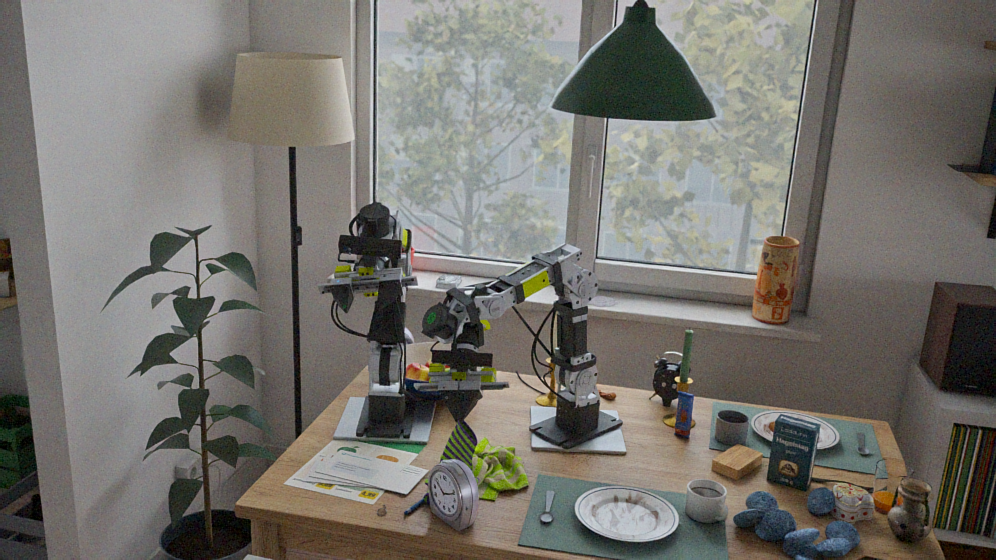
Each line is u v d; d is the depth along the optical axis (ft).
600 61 5.830
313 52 9.673
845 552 5.726
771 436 7.308
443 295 9.603
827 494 6.269
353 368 10.657
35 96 6.735
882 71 8.508
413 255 9.891
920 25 8.329
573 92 5.860
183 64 8.599
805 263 9.312
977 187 8.612
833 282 9.159
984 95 8.377
